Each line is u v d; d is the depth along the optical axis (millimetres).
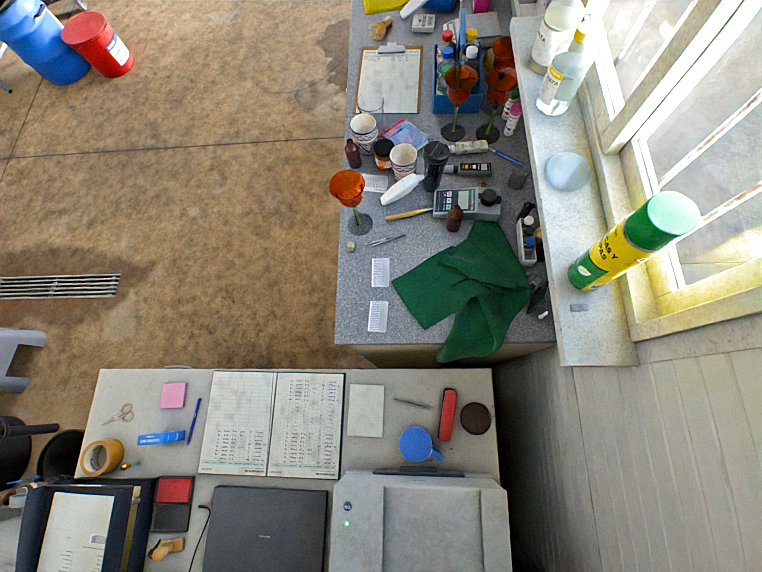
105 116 2496
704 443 464
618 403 663
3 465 1690
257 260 2044
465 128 1127
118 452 1028
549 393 1009
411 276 985
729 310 411
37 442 1824
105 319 2008
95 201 2272
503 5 1284
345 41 2531
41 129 2511
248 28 2657
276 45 2576
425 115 1156
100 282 2087
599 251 531
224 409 1052
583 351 607
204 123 2399
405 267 998
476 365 1635
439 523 784
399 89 1194
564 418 908
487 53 1133
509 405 1450
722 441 436
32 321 2043
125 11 2842
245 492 967
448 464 971
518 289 950
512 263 948
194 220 2164
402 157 1038
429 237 1020
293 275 1997
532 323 922
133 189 2276
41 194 2327
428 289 970
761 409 385
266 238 2084
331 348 1853
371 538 768
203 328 1944
